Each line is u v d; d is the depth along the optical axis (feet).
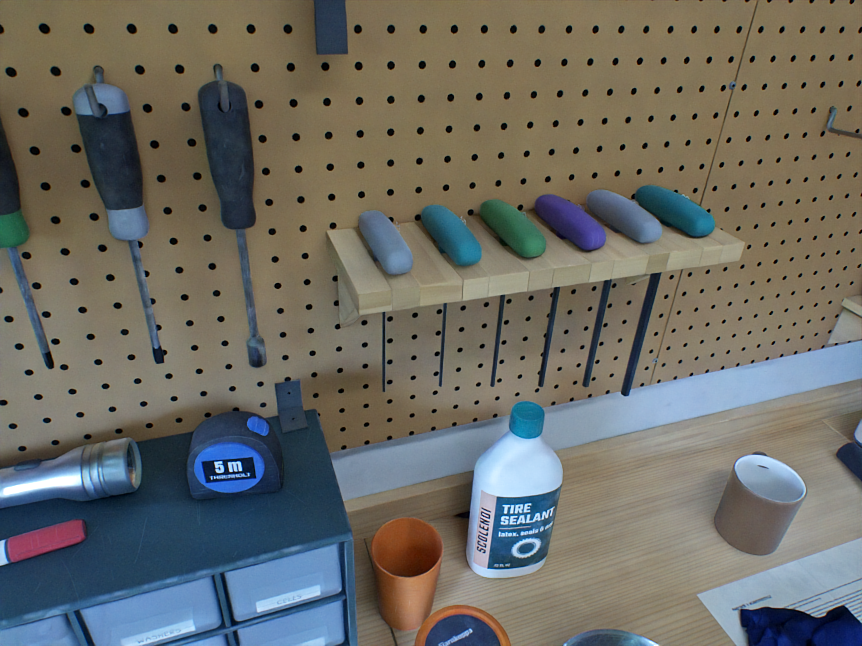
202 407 1.847
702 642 2.103
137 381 1.731
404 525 2.122
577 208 1.675
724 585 2.298
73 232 1.475
